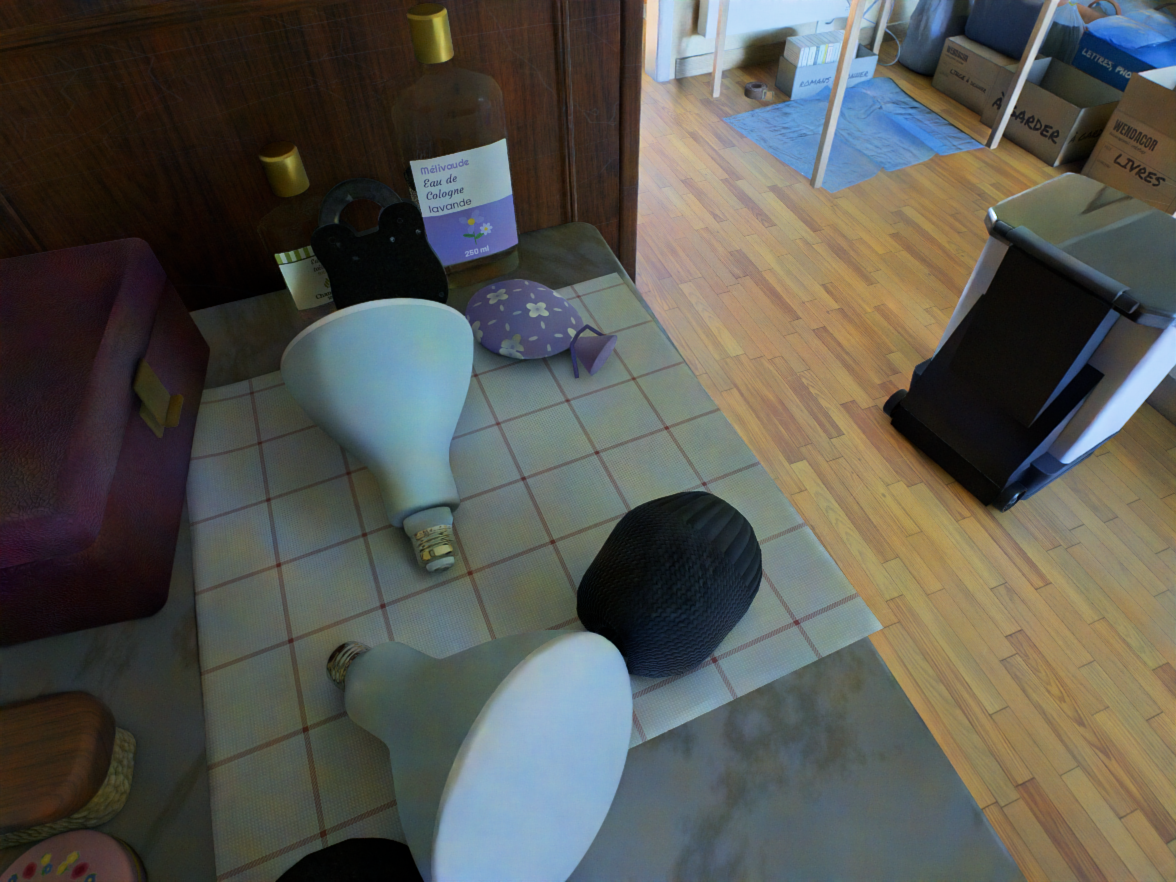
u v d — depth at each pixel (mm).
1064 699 1151
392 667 271
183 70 457
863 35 2884
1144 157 1991
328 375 327
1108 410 1224
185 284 566
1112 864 993
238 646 321
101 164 480
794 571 341
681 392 420
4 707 265
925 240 2003
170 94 465
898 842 264
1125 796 1052
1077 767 1081
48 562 283
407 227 420
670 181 2237
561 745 223
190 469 385
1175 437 1511
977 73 2452
